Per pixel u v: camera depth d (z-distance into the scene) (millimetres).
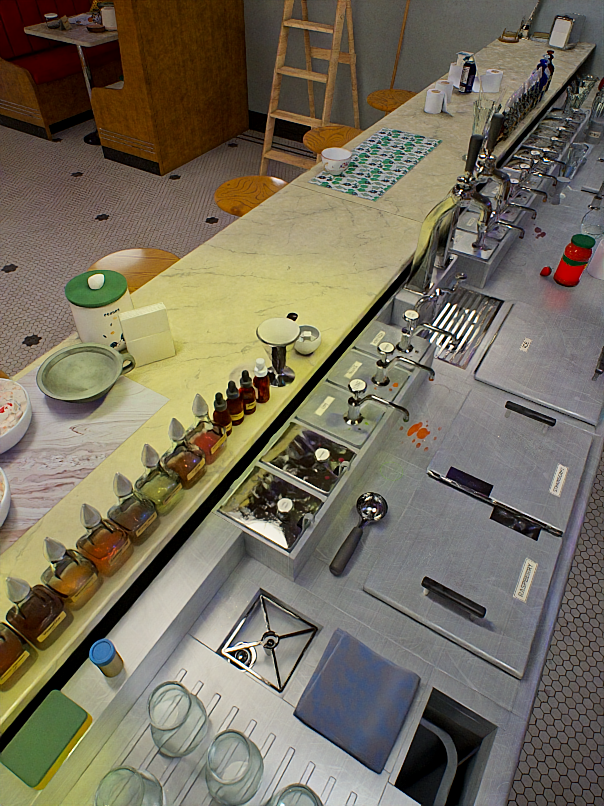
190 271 1367
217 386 1083
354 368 1212
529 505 1054
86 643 1395
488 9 3179
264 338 1041
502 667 851
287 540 912
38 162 4022
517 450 1149
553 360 1360
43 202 3590
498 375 1317
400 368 1226
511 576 951
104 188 3748
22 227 3358
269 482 993
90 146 4245
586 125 2550
